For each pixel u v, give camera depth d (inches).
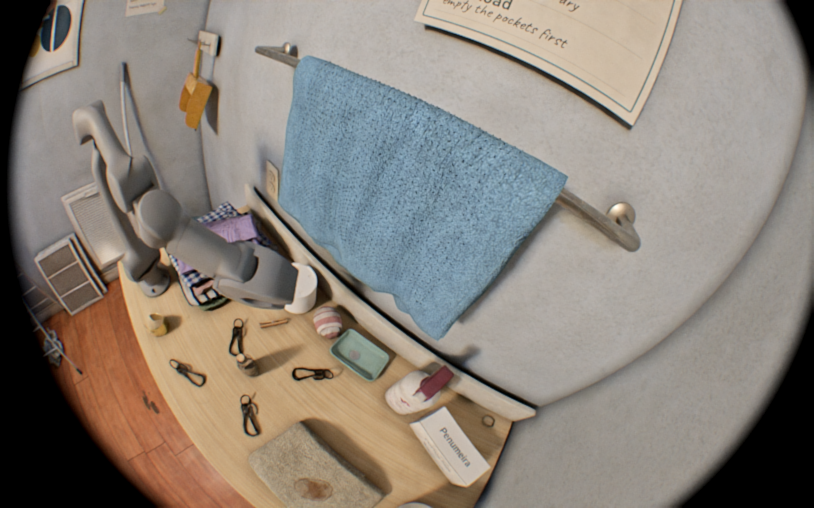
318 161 11.66
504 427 15.41
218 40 26.23
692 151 6.40
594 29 6.94
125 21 12.85
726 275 5.57
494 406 16.44
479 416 16.34
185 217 9.05
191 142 40.53
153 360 8.50
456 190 8.95
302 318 20.12
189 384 9.32
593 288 10.91
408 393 12.95
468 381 16.81
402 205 10.07
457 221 9.22
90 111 4.38
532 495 6.10
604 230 6.67
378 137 9.56
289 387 14.03
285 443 9.04
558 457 8.21
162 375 8.14
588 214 6.85
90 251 18.02
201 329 13.93
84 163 15.05
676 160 7.04
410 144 9.18
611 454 5.03
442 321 10.97
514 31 8.73
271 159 23.81
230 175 34.33
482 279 9.02
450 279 9.68
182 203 44.00
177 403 7.21
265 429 9.95
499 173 7.76
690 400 3.30
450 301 10.12
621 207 8.41
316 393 14.57
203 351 12.48
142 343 8.77
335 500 6.15
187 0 22.34
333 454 9.66
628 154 8.43
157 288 13.36
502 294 14.18
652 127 7.42
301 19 15.73
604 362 11.32
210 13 27.18
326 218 13.41
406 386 13.34
